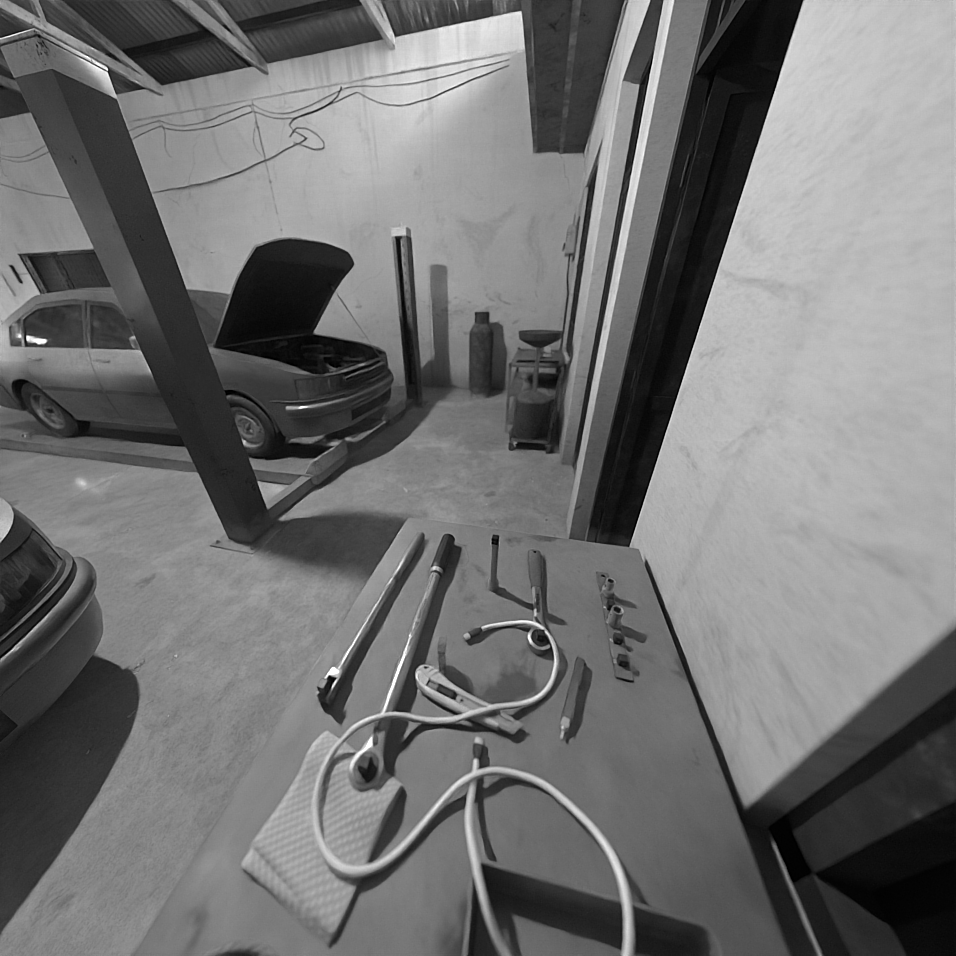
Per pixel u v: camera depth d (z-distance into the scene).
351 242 5.012
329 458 2.745
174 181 5.209
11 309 7.342
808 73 0.408
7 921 0.806
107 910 0.818
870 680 0.268
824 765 0.318
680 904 0.315
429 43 3.806
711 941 0.279
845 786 0.311
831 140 0.363
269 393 2.526
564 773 0.403
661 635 0.567
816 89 0.392
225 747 1.117
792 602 0.351
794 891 0.351
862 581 0.282
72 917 0.810
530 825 0.364
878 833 0.281
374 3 3.405
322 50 4.141
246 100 4.468
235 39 3.820
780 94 0.457
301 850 0.345
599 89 2.875
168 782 1.037
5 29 4.105
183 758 1.091
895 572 0.258
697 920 0.307
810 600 0.330
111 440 3.346
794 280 0.396
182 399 1.613
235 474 1.882
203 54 4.271
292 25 3.874
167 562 1.926
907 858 0.283
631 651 0.542
